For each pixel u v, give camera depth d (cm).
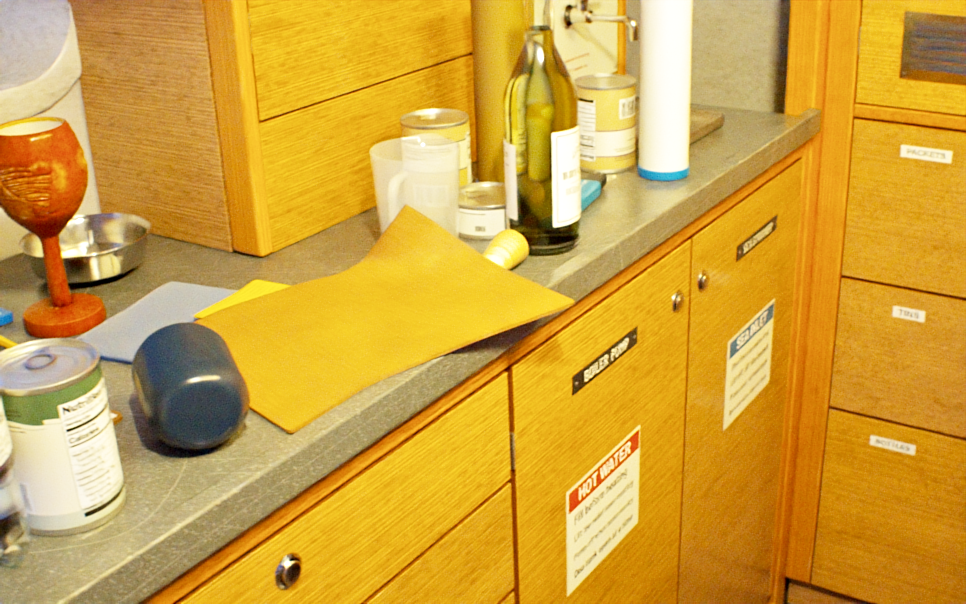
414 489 96.6
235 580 79.8
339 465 85.3
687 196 129.6
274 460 79.6
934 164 162.0
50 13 124.3
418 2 133.2
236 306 103.9
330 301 104.1
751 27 228.1
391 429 90.0
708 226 139.7
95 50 122.5
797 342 179.9
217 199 119.9
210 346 84.0
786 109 167.4
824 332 180.7
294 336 97.3
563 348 114.1
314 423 84.3
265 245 119.3
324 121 123.8
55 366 73.4
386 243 111.5
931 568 184.4
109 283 114.7
